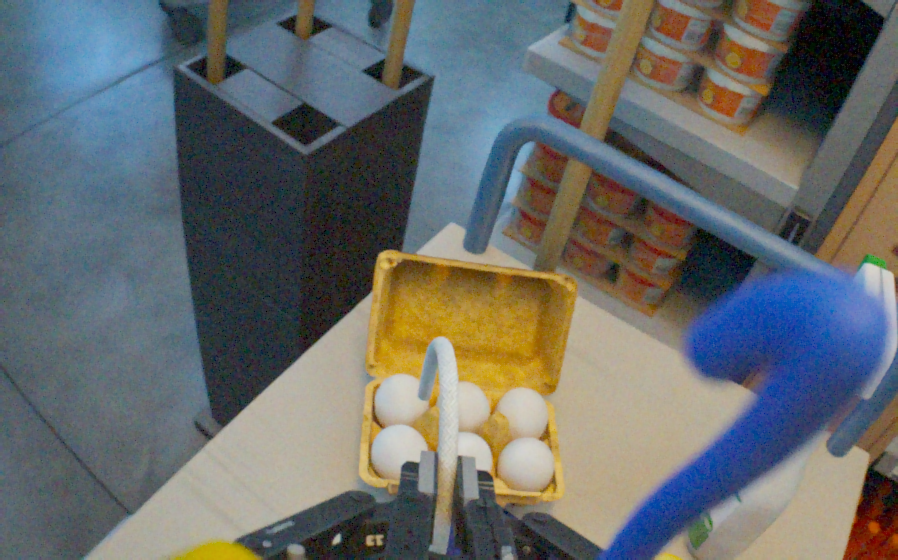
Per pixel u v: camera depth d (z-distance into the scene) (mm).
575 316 743
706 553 553
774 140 1034
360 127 887
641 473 620
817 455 687
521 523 230
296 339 1002
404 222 1153
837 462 686
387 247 1137
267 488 500
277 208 875
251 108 835
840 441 682
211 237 986
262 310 1010
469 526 219
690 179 1018
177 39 2295
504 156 705
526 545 226
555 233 791
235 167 878
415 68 1001
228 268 1002
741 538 530
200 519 459
